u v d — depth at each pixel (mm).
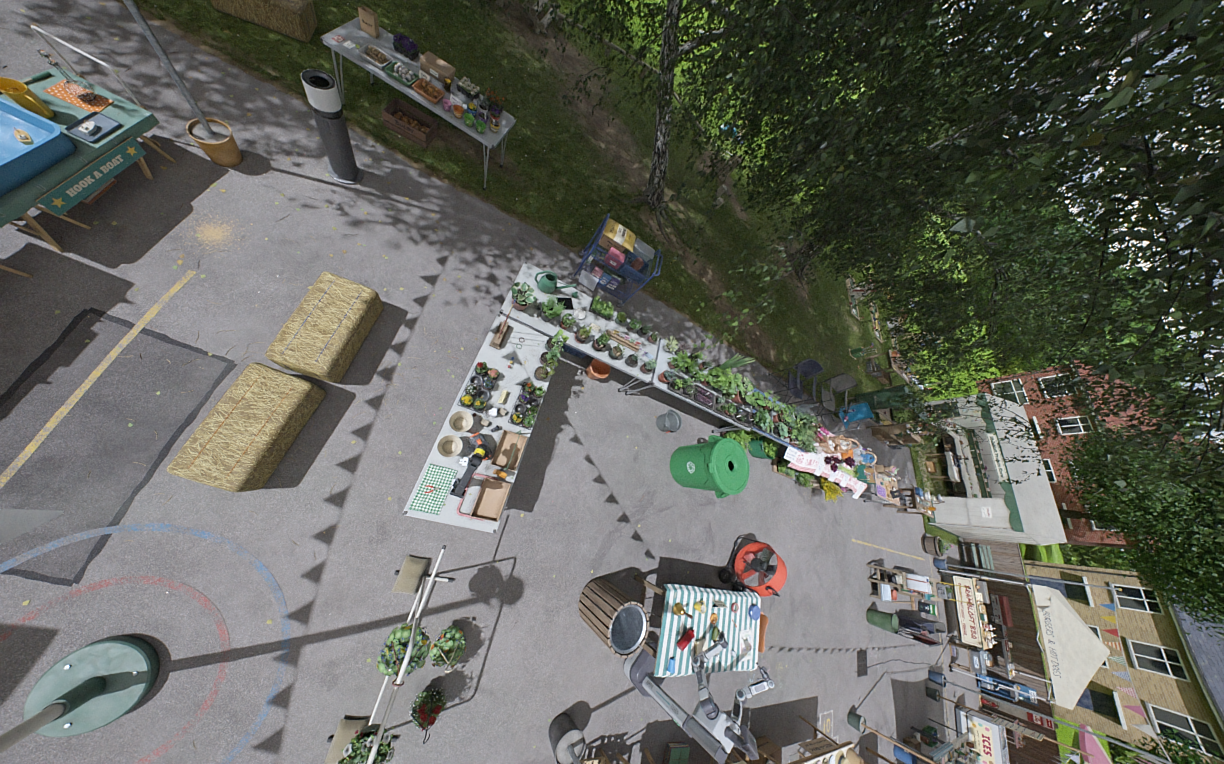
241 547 1931
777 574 3606
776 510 5033
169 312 2018
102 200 1921
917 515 8337
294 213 2617
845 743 3519
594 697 2844
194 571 1774
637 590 3389
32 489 1468
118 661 1436
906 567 7133
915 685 6033
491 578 2697
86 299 1780
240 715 1688
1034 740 6800
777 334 6640
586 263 4087
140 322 1917
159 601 1647
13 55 1795
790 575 4795
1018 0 2205
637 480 3784
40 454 1517
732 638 3016
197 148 2317
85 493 1588
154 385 1890
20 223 1662
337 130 2457
